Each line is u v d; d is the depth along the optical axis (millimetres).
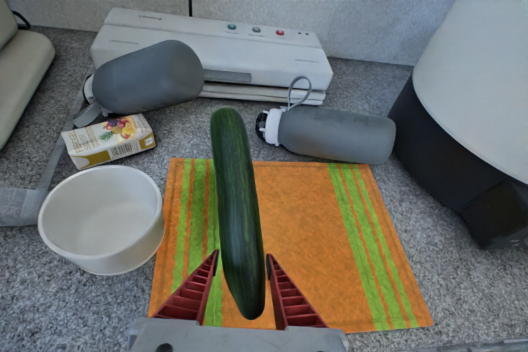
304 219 365
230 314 282
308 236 350
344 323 295
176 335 115
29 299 265
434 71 364
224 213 237
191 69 322
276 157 427
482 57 301
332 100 542
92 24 546
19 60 414
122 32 433
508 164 316
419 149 401
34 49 435
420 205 414
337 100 544
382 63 667
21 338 246
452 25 344
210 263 223
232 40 472
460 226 402
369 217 383
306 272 322
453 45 336
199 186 370
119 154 365
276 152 433
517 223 313
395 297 320
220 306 285
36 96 425
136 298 280
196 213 345
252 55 453
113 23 449
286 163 419
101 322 263
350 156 386
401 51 653
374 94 579
